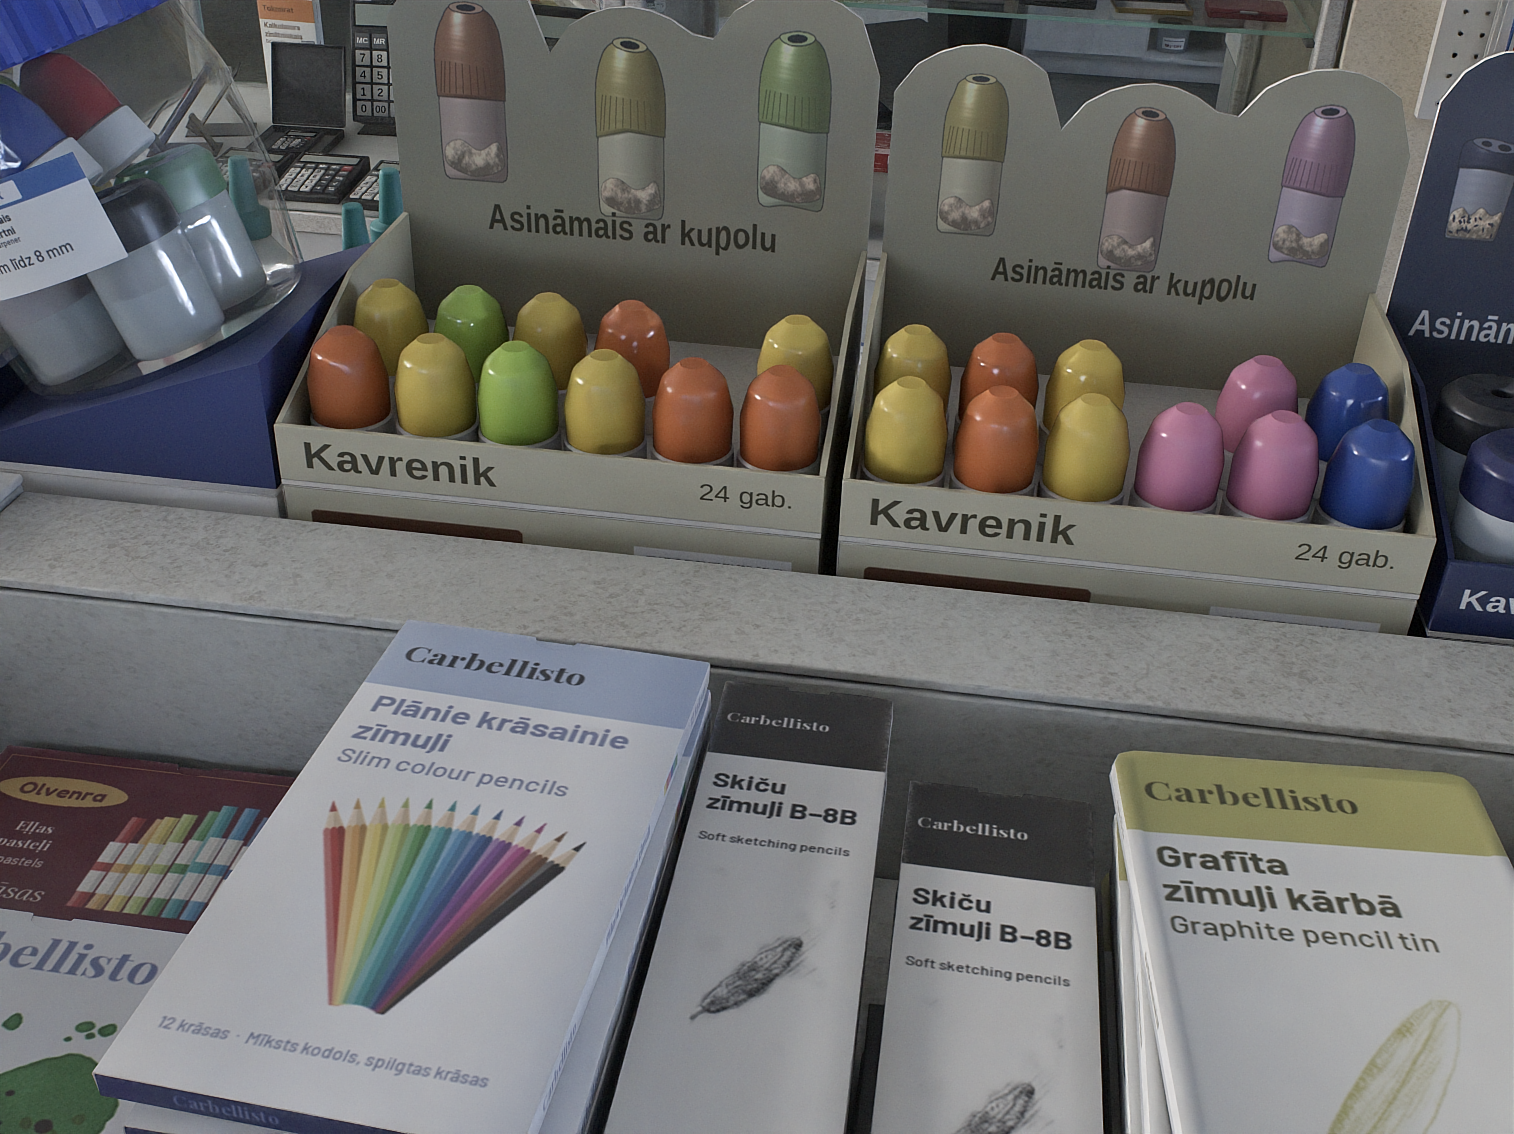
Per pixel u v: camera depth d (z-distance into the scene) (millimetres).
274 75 2553
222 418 578
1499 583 534
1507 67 588
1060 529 547
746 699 487
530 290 690
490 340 610
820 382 599
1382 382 576
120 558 553
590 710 460
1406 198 2039
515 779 433
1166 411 549
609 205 665
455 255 686
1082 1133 362
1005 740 516
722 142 644
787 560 569
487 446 562
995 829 448
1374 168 613
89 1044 443
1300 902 402
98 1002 455
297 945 380
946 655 521
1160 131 618
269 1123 343
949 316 669
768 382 556
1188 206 631
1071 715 508
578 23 627
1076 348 586
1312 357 656
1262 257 638
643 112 642
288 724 556
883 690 513
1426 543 530
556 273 684
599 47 631
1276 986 378
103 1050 441
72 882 515
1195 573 548
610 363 562
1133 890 407
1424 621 553
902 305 670
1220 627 540
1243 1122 345
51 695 565
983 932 414
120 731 569
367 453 570
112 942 475
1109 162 626
